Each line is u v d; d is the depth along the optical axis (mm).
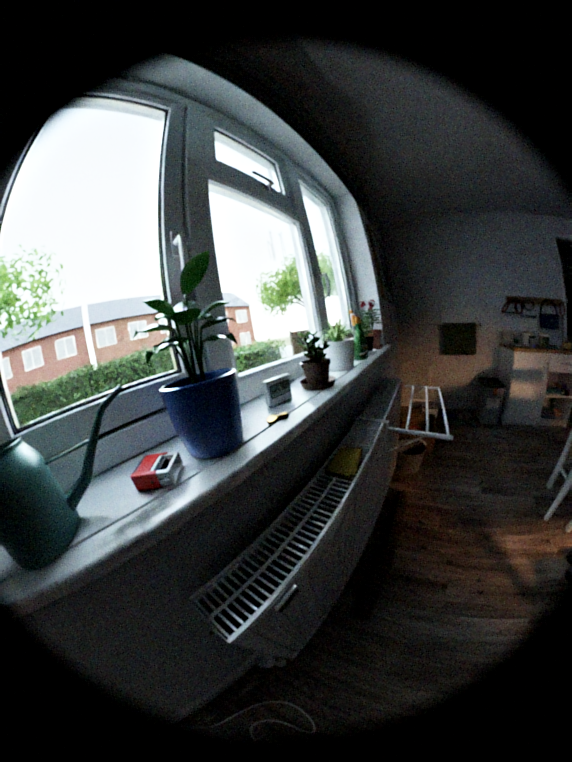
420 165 638
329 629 418
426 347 1907
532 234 585
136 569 154
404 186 933
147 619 136
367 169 817
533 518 388
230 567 227
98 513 157
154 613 149
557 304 651
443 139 327
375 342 1099
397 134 428
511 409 1127
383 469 681
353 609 482
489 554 419
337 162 532
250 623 139
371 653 270
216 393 254
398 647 255
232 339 327
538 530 311
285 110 234
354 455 444
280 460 389
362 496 433
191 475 239
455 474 1012
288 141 497
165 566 188
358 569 670
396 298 1948
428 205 1119
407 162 650
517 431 1050
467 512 708
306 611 269
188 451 282
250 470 258
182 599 194
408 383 2169
